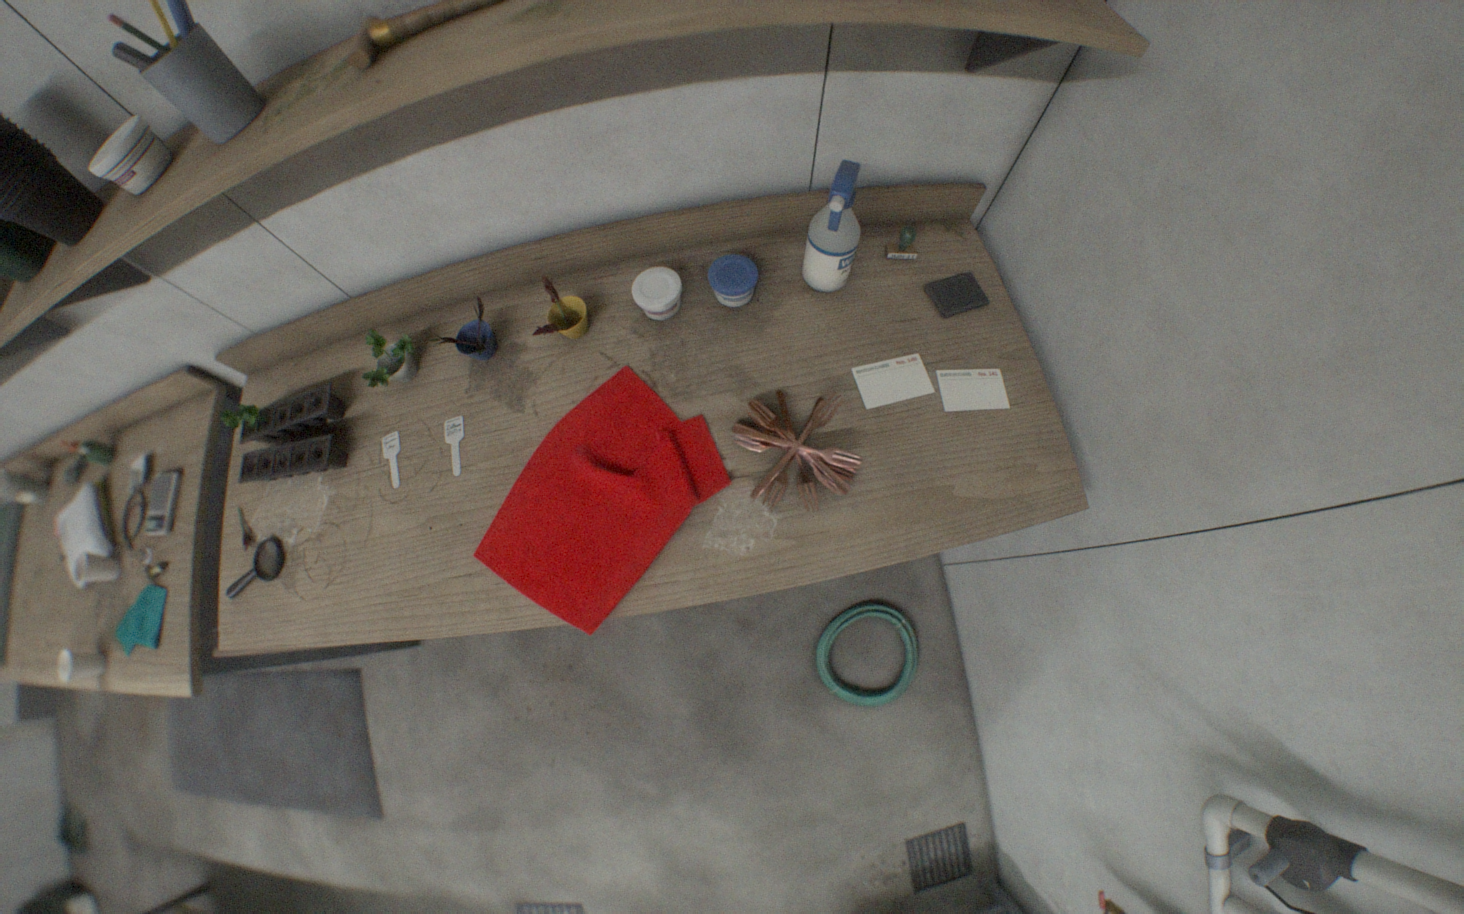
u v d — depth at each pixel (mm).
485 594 630
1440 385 192
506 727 1308
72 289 254
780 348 746
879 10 294
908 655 1355
